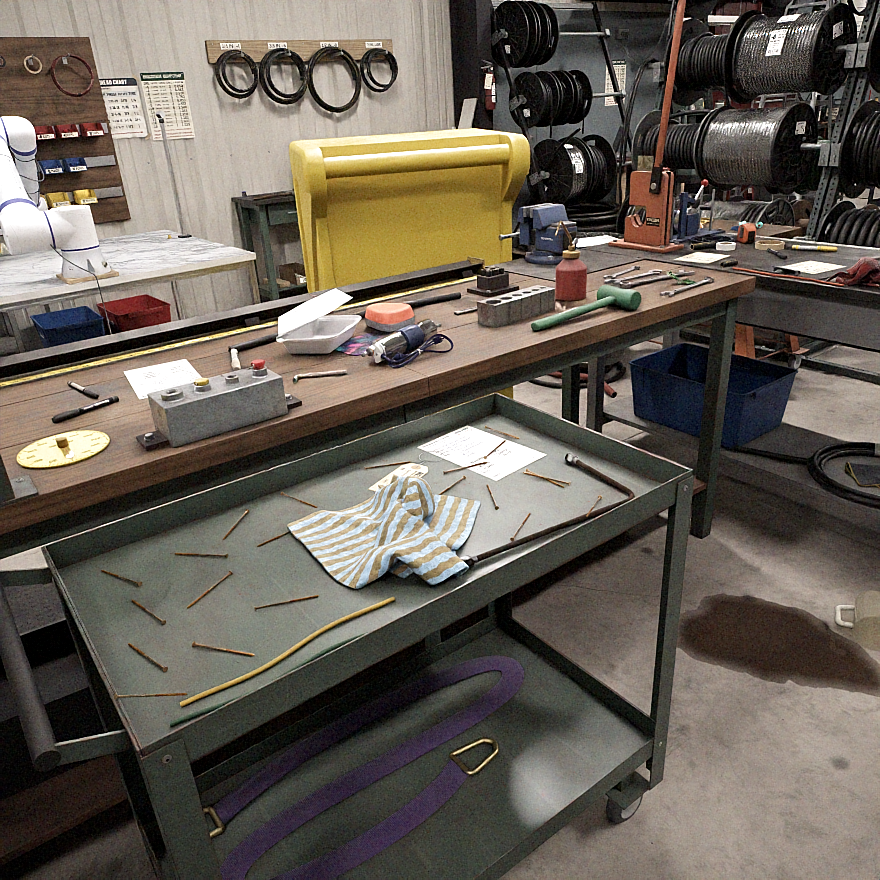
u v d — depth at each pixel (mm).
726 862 1474
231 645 942
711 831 1538
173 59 5012
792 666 1957
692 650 2034
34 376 1661
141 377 1628
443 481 1317
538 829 1275
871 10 3581
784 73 3759
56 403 1510
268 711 822
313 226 2707
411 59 6043
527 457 1382
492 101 6120
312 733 1555
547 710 1576
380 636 892
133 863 1546
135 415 1423
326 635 949
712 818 1565
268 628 969
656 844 1518
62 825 1387
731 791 1622
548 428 1465
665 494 1181
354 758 1489
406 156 2555
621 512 1122
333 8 5532
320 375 1567
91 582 1090
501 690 1630
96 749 760
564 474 1315
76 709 1466
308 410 1395
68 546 1126
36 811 1417
